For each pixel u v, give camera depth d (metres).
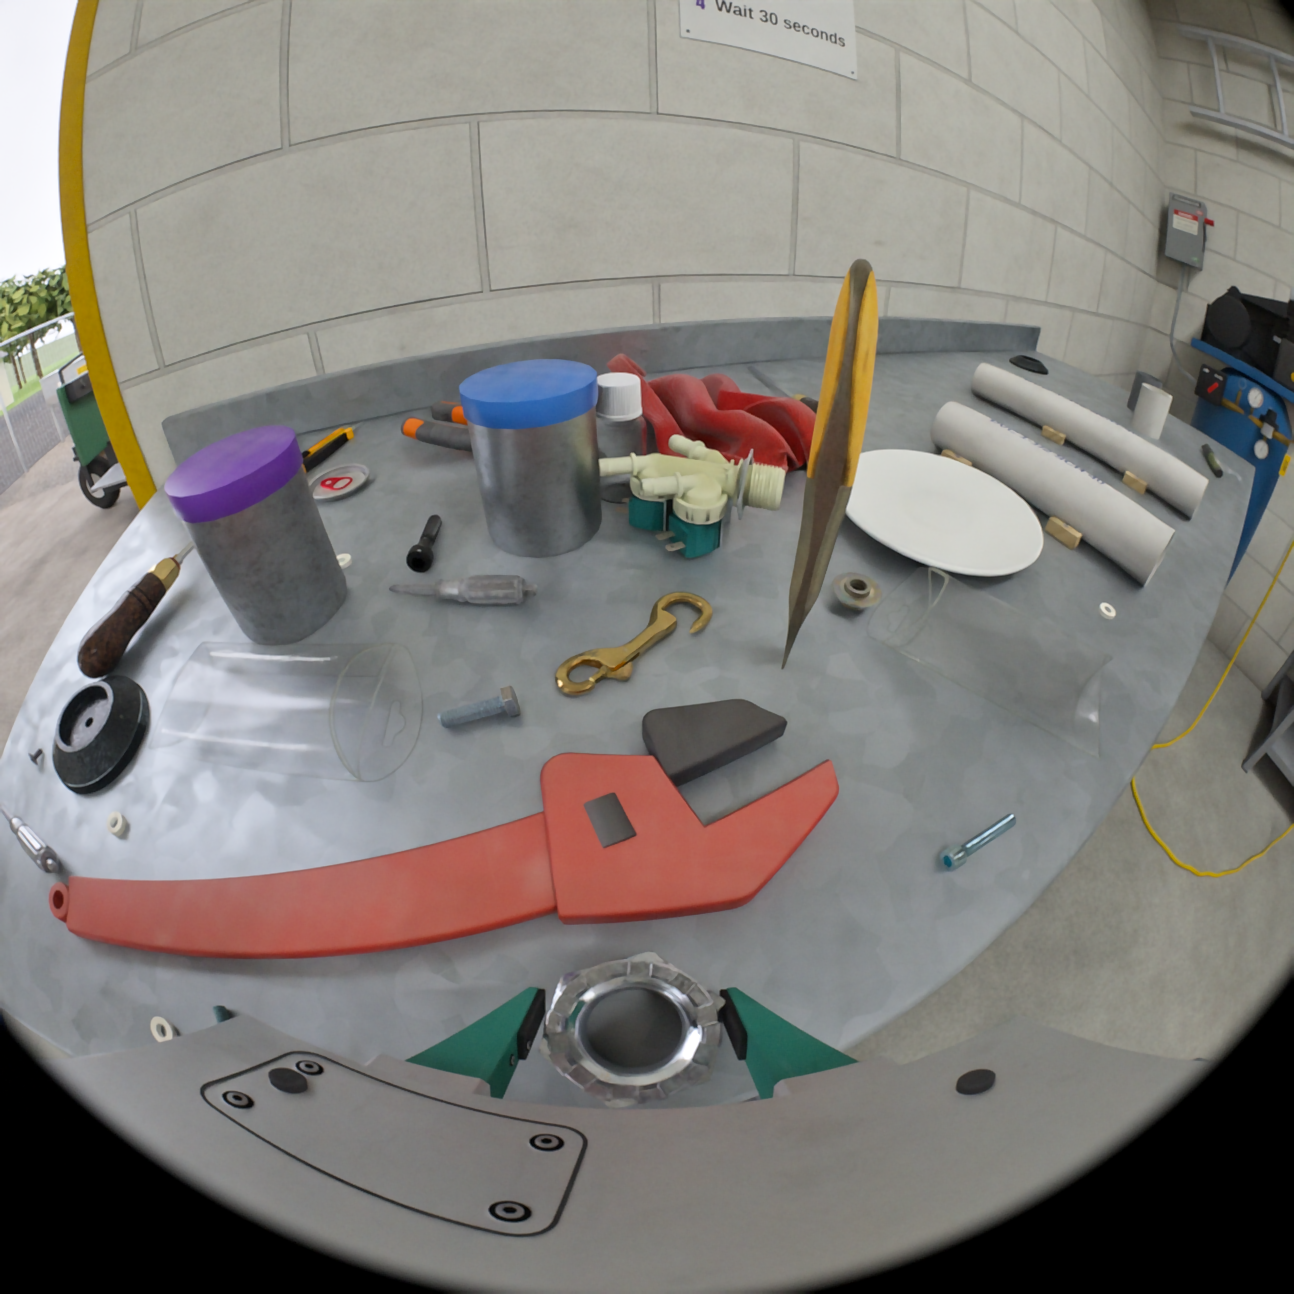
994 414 0.504
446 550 0.303
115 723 0.146
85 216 0.261
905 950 0.101
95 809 0.110
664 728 0.177
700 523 0.278
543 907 0.119
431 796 0.163
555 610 0.257
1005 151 0.613
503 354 0.532
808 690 0.206
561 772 0.160
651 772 0.159
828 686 0.207
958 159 0.598
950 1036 0.392
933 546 0.277
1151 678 0.167
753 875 0.123
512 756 0.182
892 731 0.181
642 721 0.182
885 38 0.458
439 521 0.321
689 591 0.268
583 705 0.205
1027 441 0.327
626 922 0.124
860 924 0.114
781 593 0.263
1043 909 0.558
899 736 0.179
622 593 0.268
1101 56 0.522
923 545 0.278
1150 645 0.186
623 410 0.312
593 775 0.159
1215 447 0.458
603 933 0.120
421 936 0.106
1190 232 0.787
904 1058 0.384
